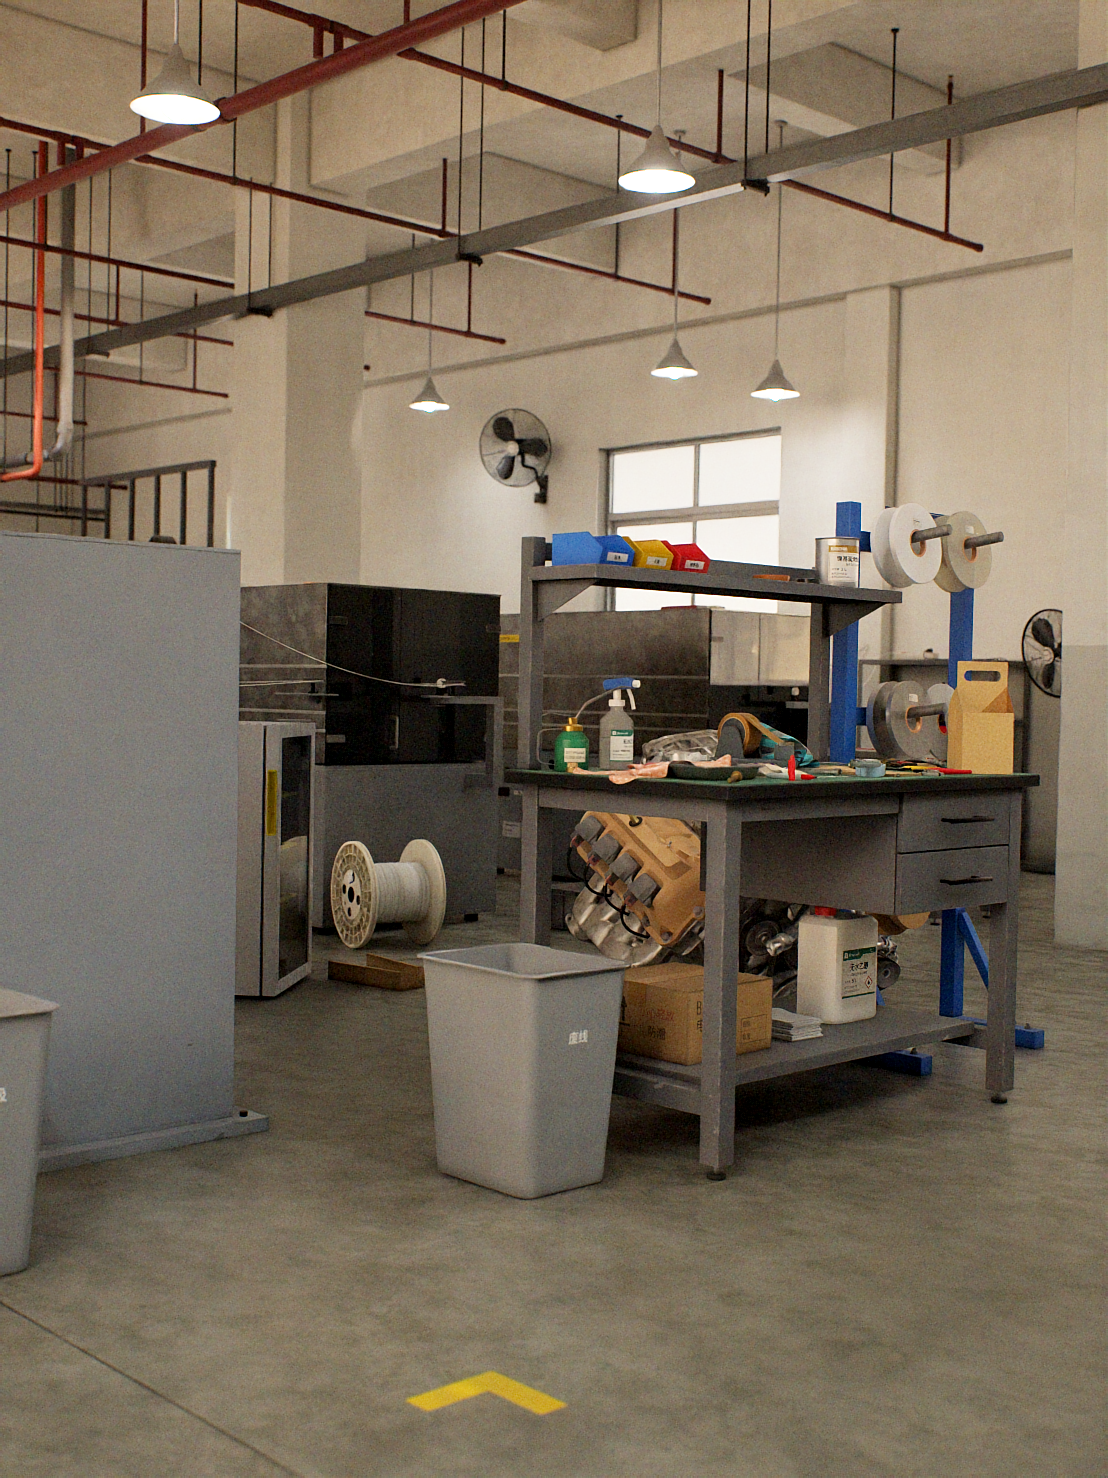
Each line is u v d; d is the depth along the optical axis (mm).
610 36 8790
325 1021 5097
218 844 3779
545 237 8982
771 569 4467
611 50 8967
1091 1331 2706
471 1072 3426
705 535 12797
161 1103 3703
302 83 7262
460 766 7239
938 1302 2824
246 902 5402
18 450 18894
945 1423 2351
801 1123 3992
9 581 3426
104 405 18491
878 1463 2224
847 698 4681
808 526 11946
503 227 9125
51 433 19153
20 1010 2969
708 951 3504
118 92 10115
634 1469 2194
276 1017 5143
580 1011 3386
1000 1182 3535
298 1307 2743
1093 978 6172
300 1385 2437
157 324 11617
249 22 9803
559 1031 3351
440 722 7650
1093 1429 2341
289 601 6928
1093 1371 2544
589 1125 3434
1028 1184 3524
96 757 3570
